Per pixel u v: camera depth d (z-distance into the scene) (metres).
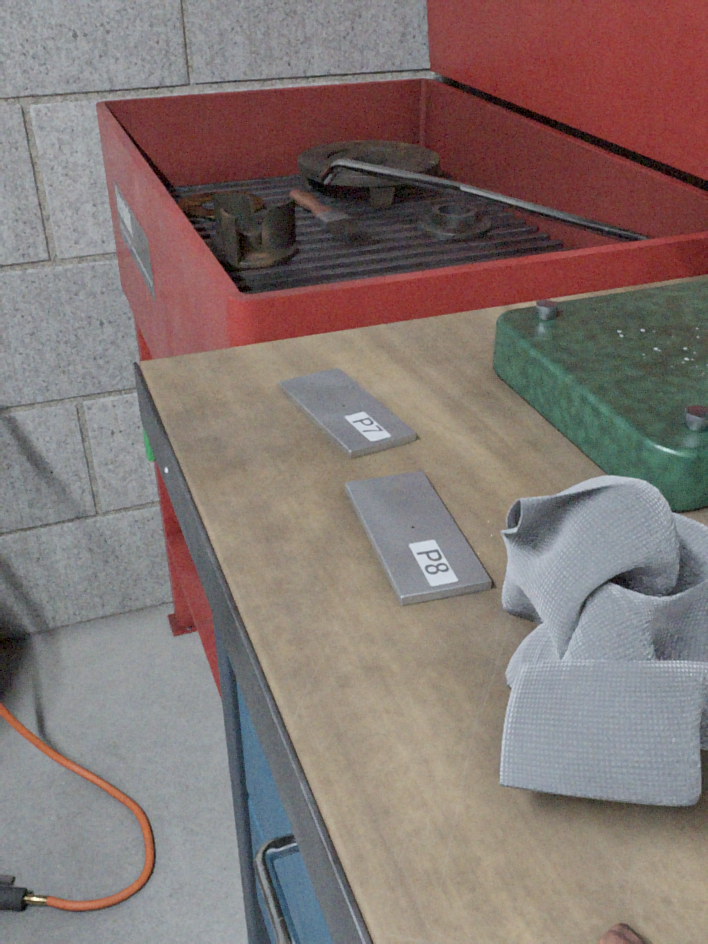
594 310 0.562
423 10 1.382
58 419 1.503
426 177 1.036
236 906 1.251
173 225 0.834
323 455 0.490
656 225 0.956
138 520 1.651
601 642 0.288
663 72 0.911
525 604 0.354
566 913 0.274
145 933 1.219
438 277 0.713
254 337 0.685
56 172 1.317
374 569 0.409
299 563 0.413
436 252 1.104
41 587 1.650
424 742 0.328
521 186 1.190
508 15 1.149
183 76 1.311
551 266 0.744
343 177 1.211
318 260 1.089
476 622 0.380
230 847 1.326
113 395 1.519
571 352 0.513
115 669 1.624
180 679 1.603
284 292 0.681
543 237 1.145
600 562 0.294
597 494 0.309
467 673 0.356
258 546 0.424
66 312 1.421
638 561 0.294
